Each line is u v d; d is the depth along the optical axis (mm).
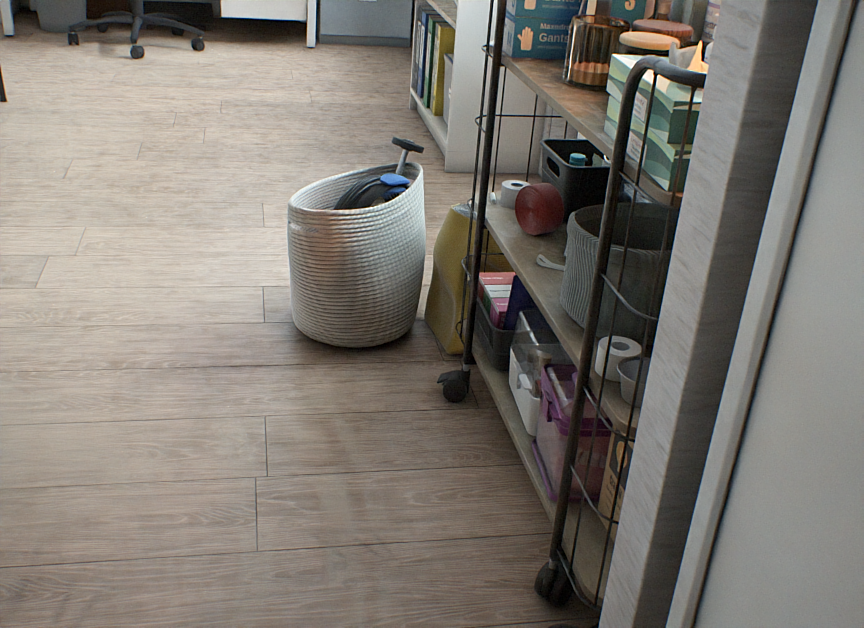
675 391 956
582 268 1342
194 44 4558
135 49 4315
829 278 748
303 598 1414
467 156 3224
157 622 1350
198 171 3053
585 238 1313
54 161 3034
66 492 1589
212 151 3244
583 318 1364
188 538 1511
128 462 1674
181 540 1506
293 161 3215
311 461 1717
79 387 1876
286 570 1463
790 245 796
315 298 1988
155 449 1714
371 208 1964
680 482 994
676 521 1017
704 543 938
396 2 4913
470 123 3175
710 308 904
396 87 4240
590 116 1316
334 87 4155
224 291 2301
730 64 838
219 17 5373
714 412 960
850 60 718
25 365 1933
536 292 1499
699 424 964
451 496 1658
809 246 774
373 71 4483
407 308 2107
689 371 932
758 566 859
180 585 1418
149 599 1388
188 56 4468
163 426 1779
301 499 1619
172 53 4498
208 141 3339
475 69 3097
